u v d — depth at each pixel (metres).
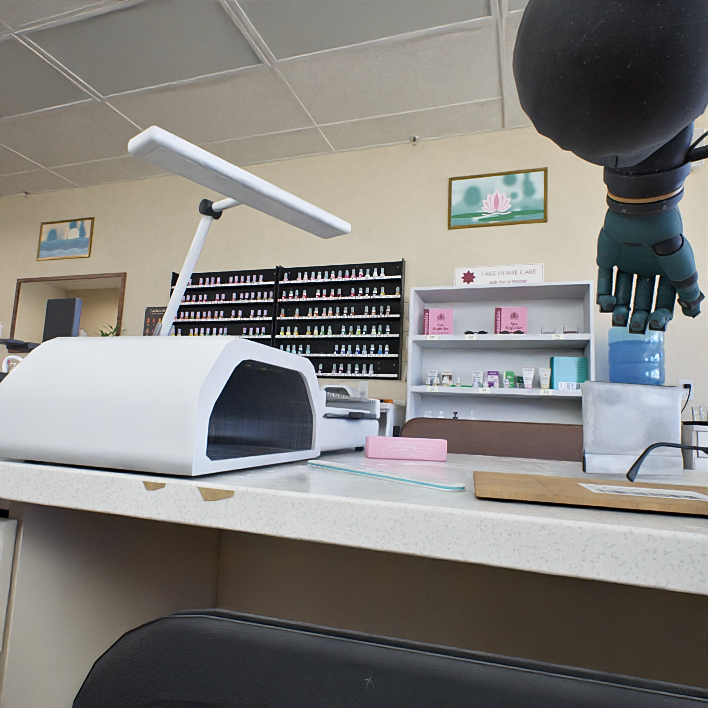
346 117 3.256
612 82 0.176
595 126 0.191
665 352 2.839
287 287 3.674
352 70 2.809
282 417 0.542
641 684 0.165
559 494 0.300
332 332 3.512
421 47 2.612
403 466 0.505
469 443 1.185
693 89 0.176
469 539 0.266
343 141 3.540
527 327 3.081
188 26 2.545
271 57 2.728
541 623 0.552
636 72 0.173
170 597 0.594
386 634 0.604
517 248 3.179
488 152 3.319
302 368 0.495
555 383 2.739
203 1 2.385
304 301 3.560
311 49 2.664
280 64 2.785
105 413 0.358
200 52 2.726
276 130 3.443
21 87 3.105
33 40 2.697
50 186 4.505
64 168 4.147
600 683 0.162
